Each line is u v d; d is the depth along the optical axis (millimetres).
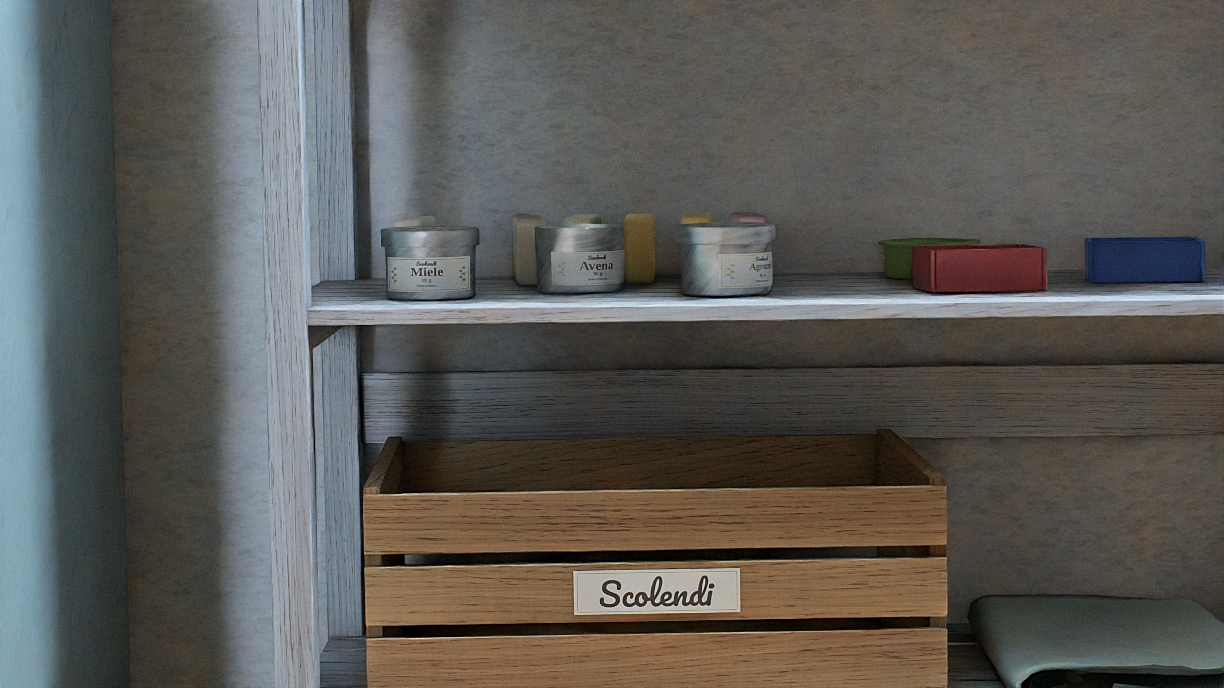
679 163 2112
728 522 1796
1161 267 1922
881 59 2102
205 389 2133
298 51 1746
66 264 1901
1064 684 1884
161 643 2153
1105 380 2096
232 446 2137
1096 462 2132
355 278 2078
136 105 2111
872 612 1805
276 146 1752
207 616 2151
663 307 1764
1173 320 2120
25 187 1776
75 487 1923
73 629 1911
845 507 1797
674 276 2071
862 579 1802
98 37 2026
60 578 1870
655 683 1805
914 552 1882
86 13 1983
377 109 2110
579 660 1802
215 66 2107
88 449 1970
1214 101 2103
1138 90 2103
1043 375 2097
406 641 1798
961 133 2107
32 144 1798
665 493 1793
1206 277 1977
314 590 1788
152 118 2112
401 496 1788
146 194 2118
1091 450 2131
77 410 1933
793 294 1850
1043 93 2104
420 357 2129
